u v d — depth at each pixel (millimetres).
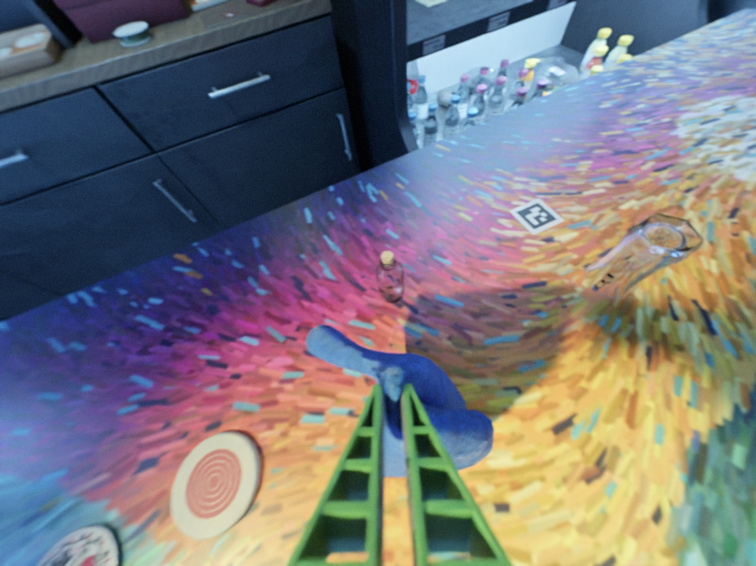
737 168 471
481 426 163
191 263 490
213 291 454
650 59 665
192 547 291
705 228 419
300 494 303
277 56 719
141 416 364
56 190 733
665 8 1025
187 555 288
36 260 843
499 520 276
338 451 320
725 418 300
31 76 592
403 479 301
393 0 578
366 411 112
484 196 499
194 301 448
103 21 640
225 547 288
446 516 76
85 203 784
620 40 1080
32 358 425
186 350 405
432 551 83
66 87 602
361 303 415
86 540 297
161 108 697
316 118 880
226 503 298
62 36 638
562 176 504
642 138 532
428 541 81
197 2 702
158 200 861
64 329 446
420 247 456
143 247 958
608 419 309
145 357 406
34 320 461
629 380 327
